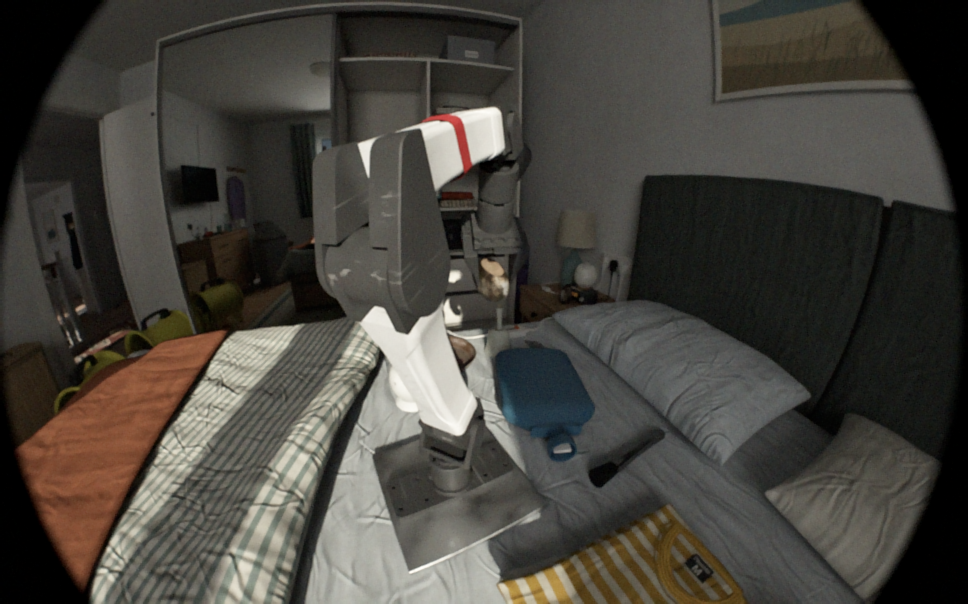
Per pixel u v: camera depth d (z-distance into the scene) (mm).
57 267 1294
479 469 430
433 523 349
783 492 268
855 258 366
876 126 268
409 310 187
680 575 228
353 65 1383
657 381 538
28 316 599
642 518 319
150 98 1138
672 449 462
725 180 686
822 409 449
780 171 553
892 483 158
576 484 417
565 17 1300
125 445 290
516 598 236
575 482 421
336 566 282
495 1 1486
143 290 1598
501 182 369
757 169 621
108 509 184
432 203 188
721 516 316
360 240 192
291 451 335
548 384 594
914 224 222
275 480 289
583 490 405
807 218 468
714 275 773
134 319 2244
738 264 686
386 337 233
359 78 1587
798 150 485
